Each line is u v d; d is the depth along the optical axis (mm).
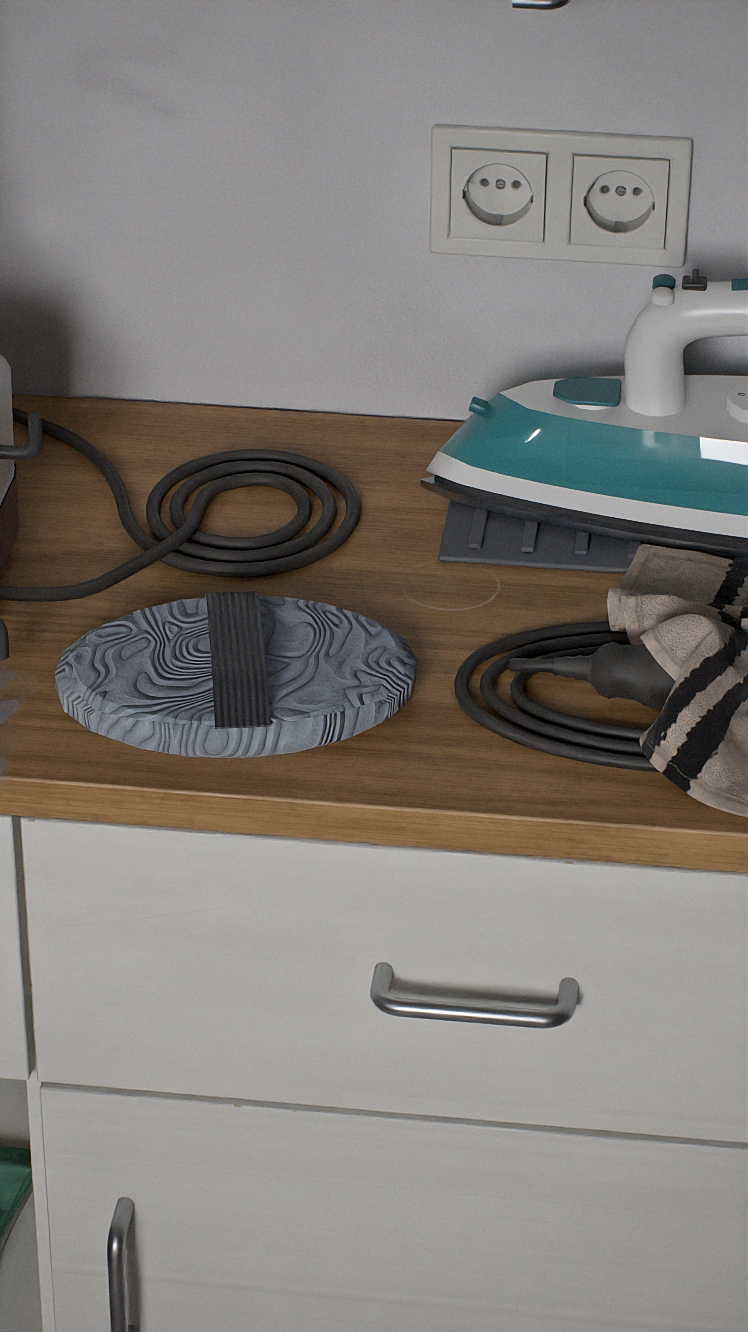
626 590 1687
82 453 1858
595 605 1719
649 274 1845
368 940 1603
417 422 1902
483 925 1588
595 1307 1717
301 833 1567
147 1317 1764
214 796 1562
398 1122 1664
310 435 1886
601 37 1771
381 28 1785
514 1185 1678
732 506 1737
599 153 1800
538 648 1669
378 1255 1717
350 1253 1719
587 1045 1621
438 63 1791
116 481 1819
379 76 1800
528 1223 1691
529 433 1760
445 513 1806
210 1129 1684
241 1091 1667
